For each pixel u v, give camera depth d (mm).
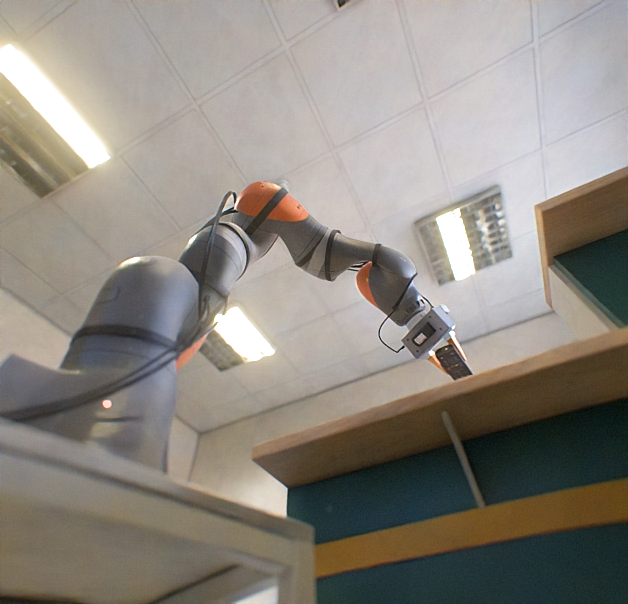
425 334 900
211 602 434
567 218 697
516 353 3026
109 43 1864
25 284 2757
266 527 374
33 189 2253
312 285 2867
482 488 516
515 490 497
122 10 1788
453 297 3006
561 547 439
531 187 2434
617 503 441
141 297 544
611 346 455
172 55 1901
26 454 267
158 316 542
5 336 2654
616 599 396
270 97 2038
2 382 396
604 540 428
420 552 494
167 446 474
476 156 2290
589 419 516
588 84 2071
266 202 899
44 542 366
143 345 504
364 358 3429
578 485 471
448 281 2823
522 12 1856
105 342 488
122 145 2165
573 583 416
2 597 455
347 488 606
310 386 3650
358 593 498
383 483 585
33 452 269
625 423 495
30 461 266
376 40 1895
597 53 1983
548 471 495
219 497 353
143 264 591
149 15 1801
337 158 2260
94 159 2182
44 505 259
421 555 491
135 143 2157
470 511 500
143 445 414
